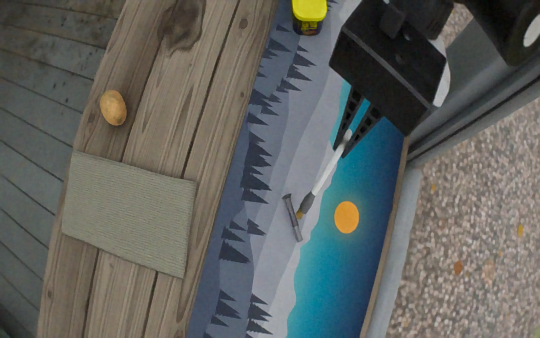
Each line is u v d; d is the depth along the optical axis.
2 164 1.336
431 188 1.283
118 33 0.514
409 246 1.252
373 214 0.462
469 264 1.231
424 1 0.190
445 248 1.246
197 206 0.470
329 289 0.448
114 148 0.485
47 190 1.312
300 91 0.488
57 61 1.405
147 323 0.447
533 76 0.242
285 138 0.479
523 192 1.268
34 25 1.449
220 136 0.484
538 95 0.276
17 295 1.239
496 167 1.289
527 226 1.243
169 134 0.486
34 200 1.306
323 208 0.464
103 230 0.461
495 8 0.130
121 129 0.489
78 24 1.431
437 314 1.207
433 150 0.537
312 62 0.495
